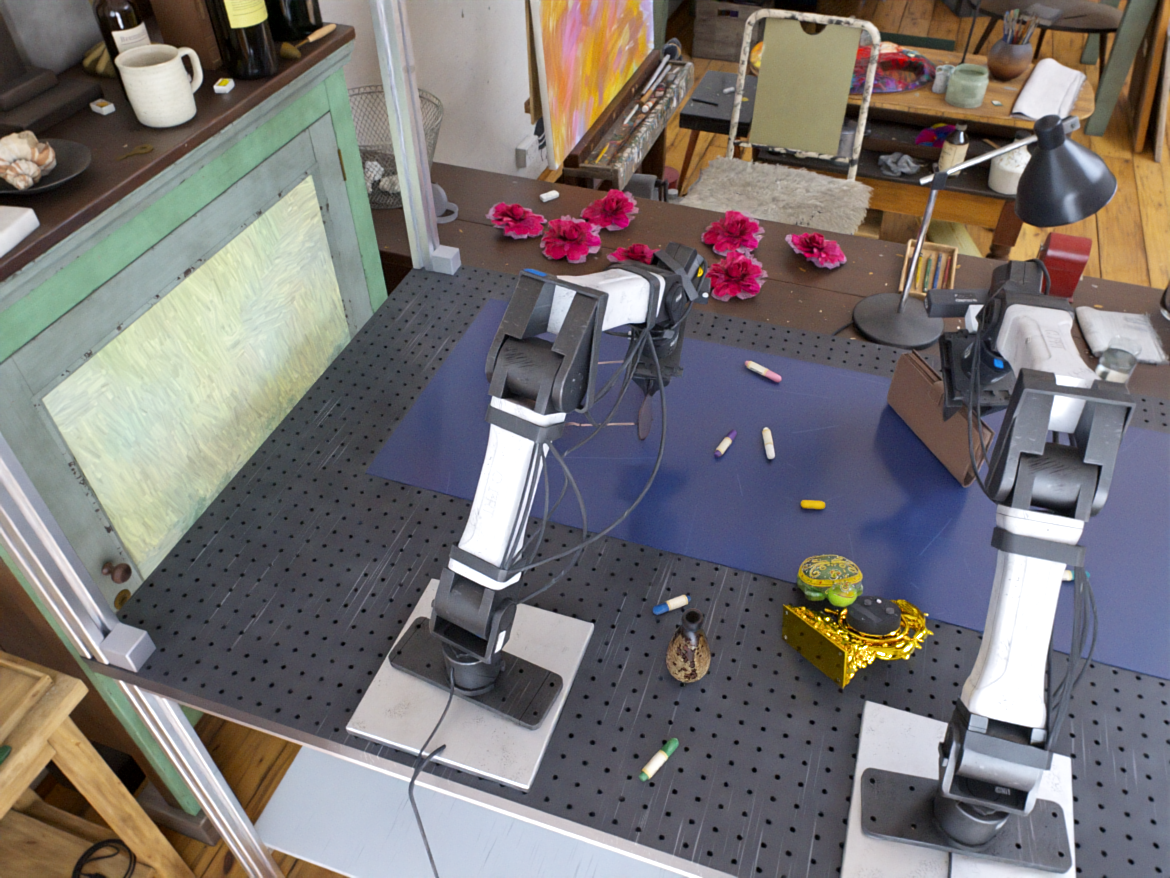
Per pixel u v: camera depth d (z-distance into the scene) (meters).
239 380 1.535
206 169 1.337
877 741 0.993
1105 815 0.948
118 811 1.453
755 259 1.922
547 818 0.962
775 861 0.915
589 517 1.241
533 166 3.546
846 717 1.028
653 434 1.358
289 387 1.679
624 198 2.035
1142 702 1.041
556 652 1.074
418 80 2.579
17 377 1.115
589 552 1.200
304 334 1.685
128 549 1.378
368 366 1.477
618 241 1.973
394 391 1.432
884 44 3.119
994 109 2.832
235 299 1.477
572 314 0.892
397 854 1.519
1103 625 1.114
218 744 1.908
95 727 1.554
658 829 0.938
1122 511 1.247
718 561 1.186
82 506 1.261
